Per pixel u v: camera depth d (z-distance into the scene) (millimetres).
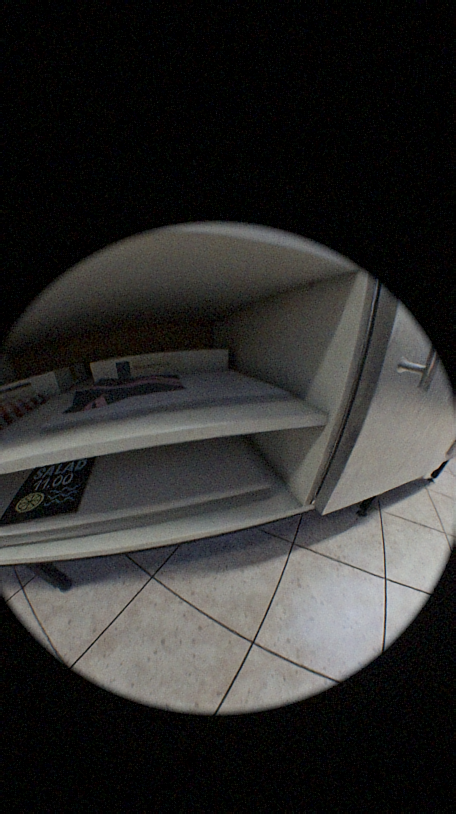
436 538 480
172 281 223
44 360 616
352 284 155
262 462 493
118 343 678
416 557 442
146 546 311
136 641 332
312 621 359
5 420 274
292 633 344
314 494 352
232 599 418
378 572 431
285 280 213
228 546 543
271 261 156
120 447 206
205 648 328
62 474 401
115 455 471
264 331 371
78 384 572
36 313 227
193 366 538
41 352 593
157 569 483
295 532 573
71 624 341
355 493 330
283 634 344
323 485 323
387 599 366
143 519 325
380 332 162
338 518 605
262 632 352
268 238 114
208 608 401
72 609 370
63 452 189
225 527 333
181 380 397
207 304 404
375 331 168
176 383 357
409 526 541
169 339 726
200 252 140
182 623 372
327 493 315
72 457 196
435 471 695
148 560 504
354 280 151
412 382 198
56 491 351
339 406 236
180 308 438
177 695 251
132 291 246
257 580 456
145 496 349
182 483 379
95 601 396
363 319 166
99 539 305
